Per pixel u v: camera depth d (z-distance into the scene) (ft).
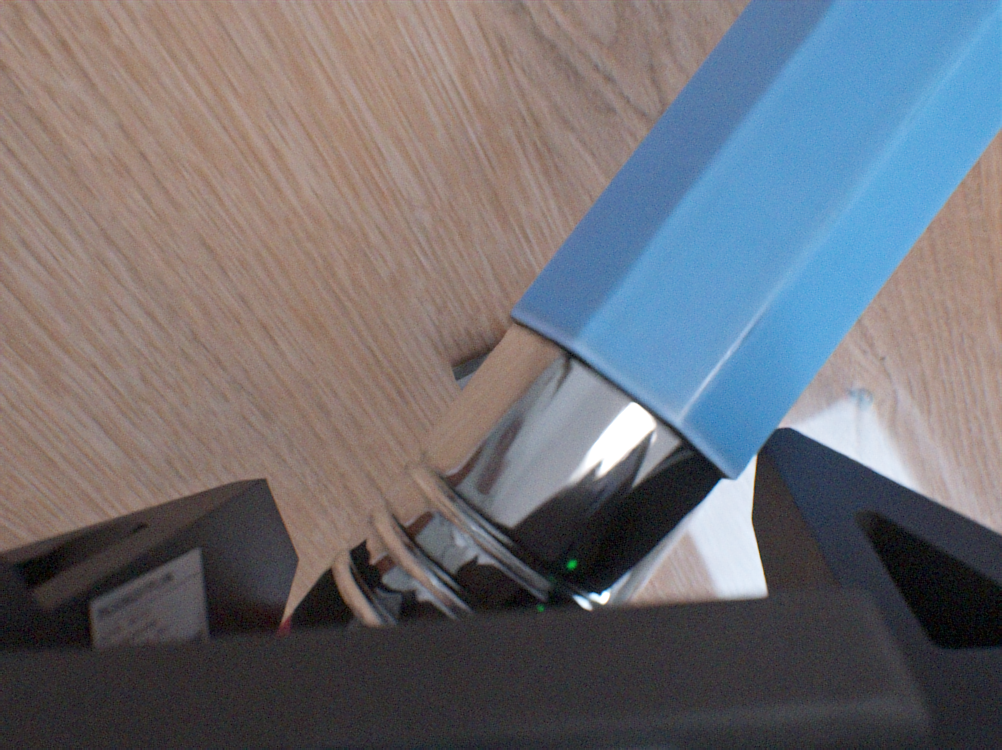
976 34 0.260
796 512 0.260
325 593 0.280
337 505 0.869
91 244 0.682
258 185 0.674
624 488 0.257
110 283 0.703
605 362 0.258
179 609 0.233
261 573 0.299
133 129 0.638
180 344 0.743
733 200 0.261
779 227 0.258
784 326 0.262
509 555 0.258
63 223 0.669
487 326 0.776
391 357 0.780
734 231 0.259
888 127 0.258
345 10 0.612
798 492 0.264
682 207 0.262
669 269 0.260
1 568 0.165
